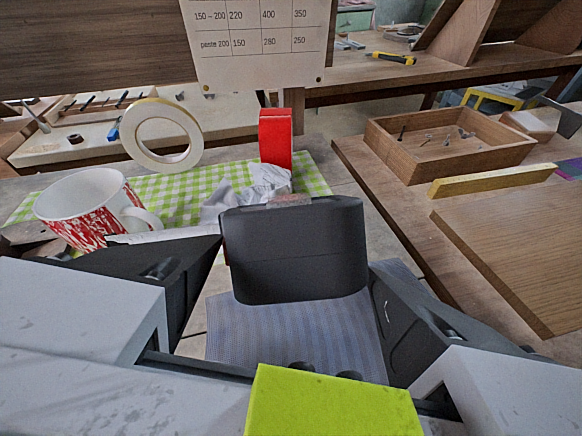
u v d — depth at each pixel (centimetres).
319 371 20.5
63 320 5.0
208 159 44.8
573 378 6.6
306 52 37.1
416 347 8.2
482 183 41.4
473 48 59.3
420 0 253.4
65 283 5.7
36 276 5.7
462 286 30.7
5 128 60.0
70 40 30.2
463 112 56.7
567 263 30.5
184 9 30.5
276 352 21.6
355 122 239.8
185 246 9.9
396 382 8.7
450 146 52.6
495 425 5.2
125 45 31.7
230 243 10.6
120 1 28.8
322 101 62.4
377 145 51.7
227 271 27.8
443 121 58.0
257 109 67.8
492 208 37.7
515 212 36.9
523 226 35.0
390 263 27.6
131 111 33.1
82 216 21.8
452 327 8.1
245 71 37.1
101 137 59.1
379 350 21.4
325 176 39.9
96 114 67.3
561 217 35.9
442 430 5.7
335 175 40.0
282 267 10.3
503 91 159.9
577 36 64.2
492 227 35.0
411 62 64.8
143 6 29.5
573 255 31.3
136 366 5.4
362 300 24.7
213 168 42.4
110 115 66.5
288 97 44.4
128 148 36.5
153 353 6.2
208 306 24.8
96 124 64.5
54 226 22.0
